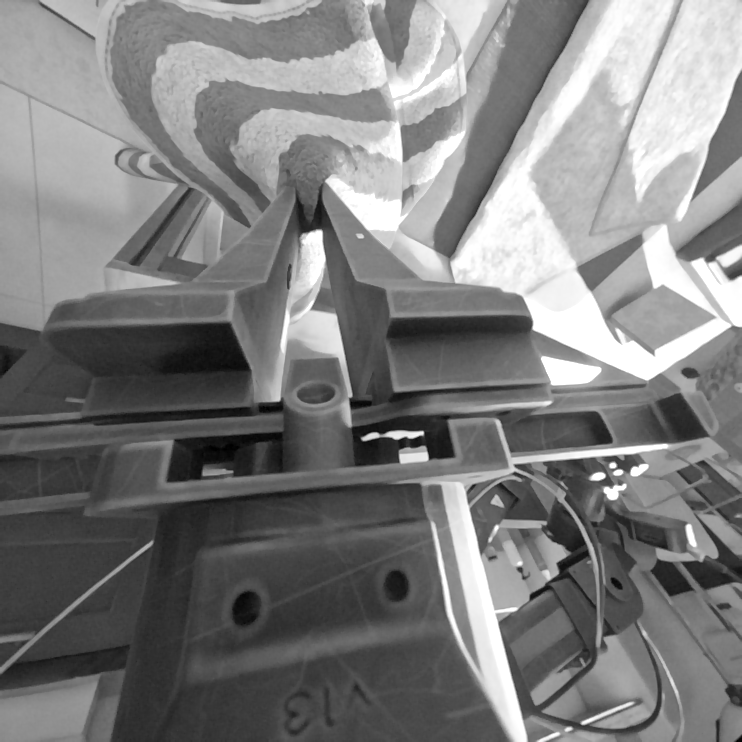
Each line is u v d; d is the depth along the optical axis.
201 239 0.993
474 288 0.057
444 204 0.278
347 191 0.125
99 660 0.621
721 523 2.253
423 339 0.058
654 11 0.217
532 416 0.075
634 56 0.230
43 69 0.189
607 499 0.416
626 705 1.175
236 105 0.110
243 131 0.107
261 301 0.069
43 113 0.755
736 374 1.126
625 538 0.426
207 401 0.059
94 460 0.063
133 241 0.337
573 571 0.387
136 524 0.799
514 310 0.055
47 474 0.062
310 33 0.163
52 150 0.799
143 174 0.220
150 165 0.199
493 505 0.437
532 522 1.503
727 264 0.352
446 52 0.203
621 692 1.243
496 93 0.232
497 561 1.621
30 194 0.849
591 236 0.322
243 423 0.055
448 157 0.254
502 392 0.055
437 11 0.194
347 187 0.122
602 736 1.031
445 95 0.224
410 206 0.261
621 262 0.358
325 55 0.166
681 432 0.072
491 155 0.259
